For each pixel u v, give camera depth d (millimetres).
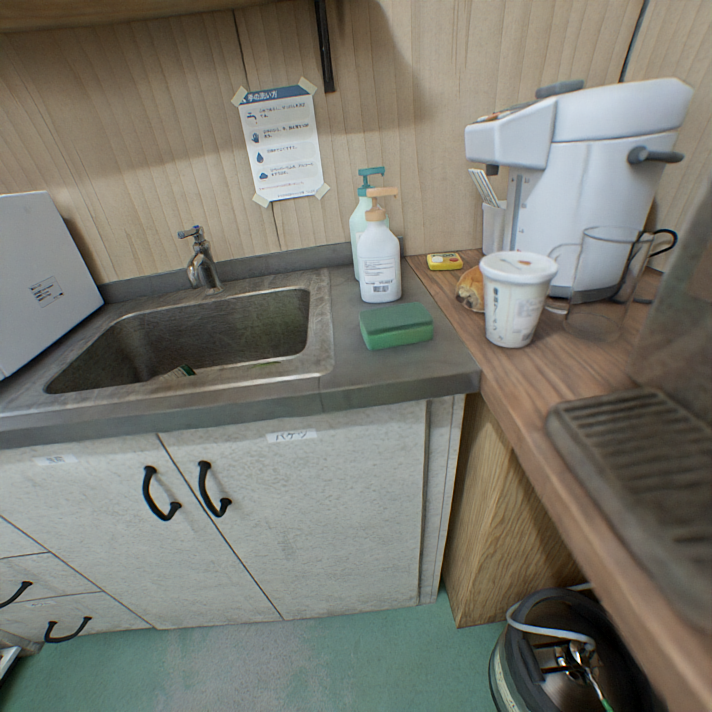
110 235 721
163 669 859
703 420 256
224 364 779
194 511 560
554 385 366
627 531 207
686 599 171
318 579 737
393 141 669
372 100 624
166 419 414
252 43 559
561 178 438
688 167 531
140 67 564
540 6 560
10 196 542
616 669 584
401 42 574
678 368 272
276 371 448
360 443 489
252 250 775
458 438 530
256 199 708
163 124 615
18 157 622
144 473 498
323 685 802
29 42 538
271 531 607
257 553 652
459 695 758
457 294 550
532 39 583
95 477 498
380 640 875
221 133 635
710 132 497
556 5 561
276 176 686
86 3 466
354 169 695
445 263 686
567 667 540
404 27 562
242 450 481
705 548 178
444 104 635
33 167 633
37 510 537
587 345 422
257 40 557
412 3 545
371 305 589
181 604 787
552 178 447
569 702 554
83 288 691
